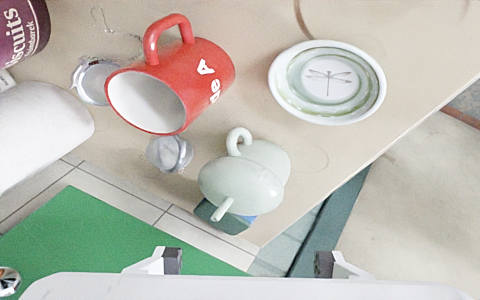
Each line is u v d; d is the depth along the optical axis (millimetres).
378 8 312
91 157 622
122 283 202
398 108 368
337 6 323
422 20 307
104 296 191
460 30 302
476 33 299
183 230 607
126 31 420
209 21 375
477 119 1265
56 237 437
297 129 430
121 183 627
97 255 438
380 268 790
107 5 405
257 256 628
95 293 193
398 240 854
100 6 409
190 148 491
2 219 534
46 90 515
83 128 538
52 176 598
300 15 338
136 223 477
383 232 856
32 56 503
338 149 429
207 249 598
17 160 462
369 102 356
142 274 212
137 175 611
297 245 663
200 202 576
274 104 417
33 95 503
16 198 559
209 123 473
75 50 467
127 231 467
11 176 461
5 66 446
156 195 632
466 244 910
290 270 623
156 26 319
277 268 627
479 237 940
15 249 415
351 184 782
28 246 421
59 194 471
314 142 434
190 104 340
